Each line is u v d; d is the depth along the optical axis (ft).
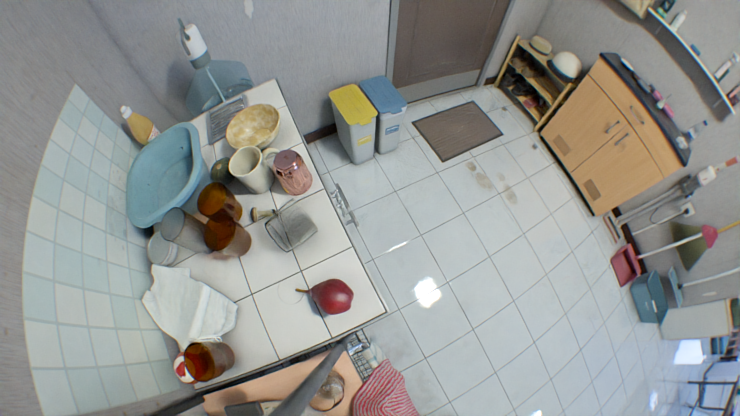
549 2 3.555
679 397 2.835
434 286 4.282
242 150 1.632
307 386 0.644
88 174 1.039
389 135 4.539
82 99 0.942
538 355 3.842
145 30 1.516
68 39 0.580
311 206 1.817
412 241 4.536
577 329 3.976
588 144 4.076
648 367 3.467
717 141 1.489
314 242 1.731
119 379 0.763
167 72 2.200
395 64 4.256
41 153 0.549
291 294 1.610
